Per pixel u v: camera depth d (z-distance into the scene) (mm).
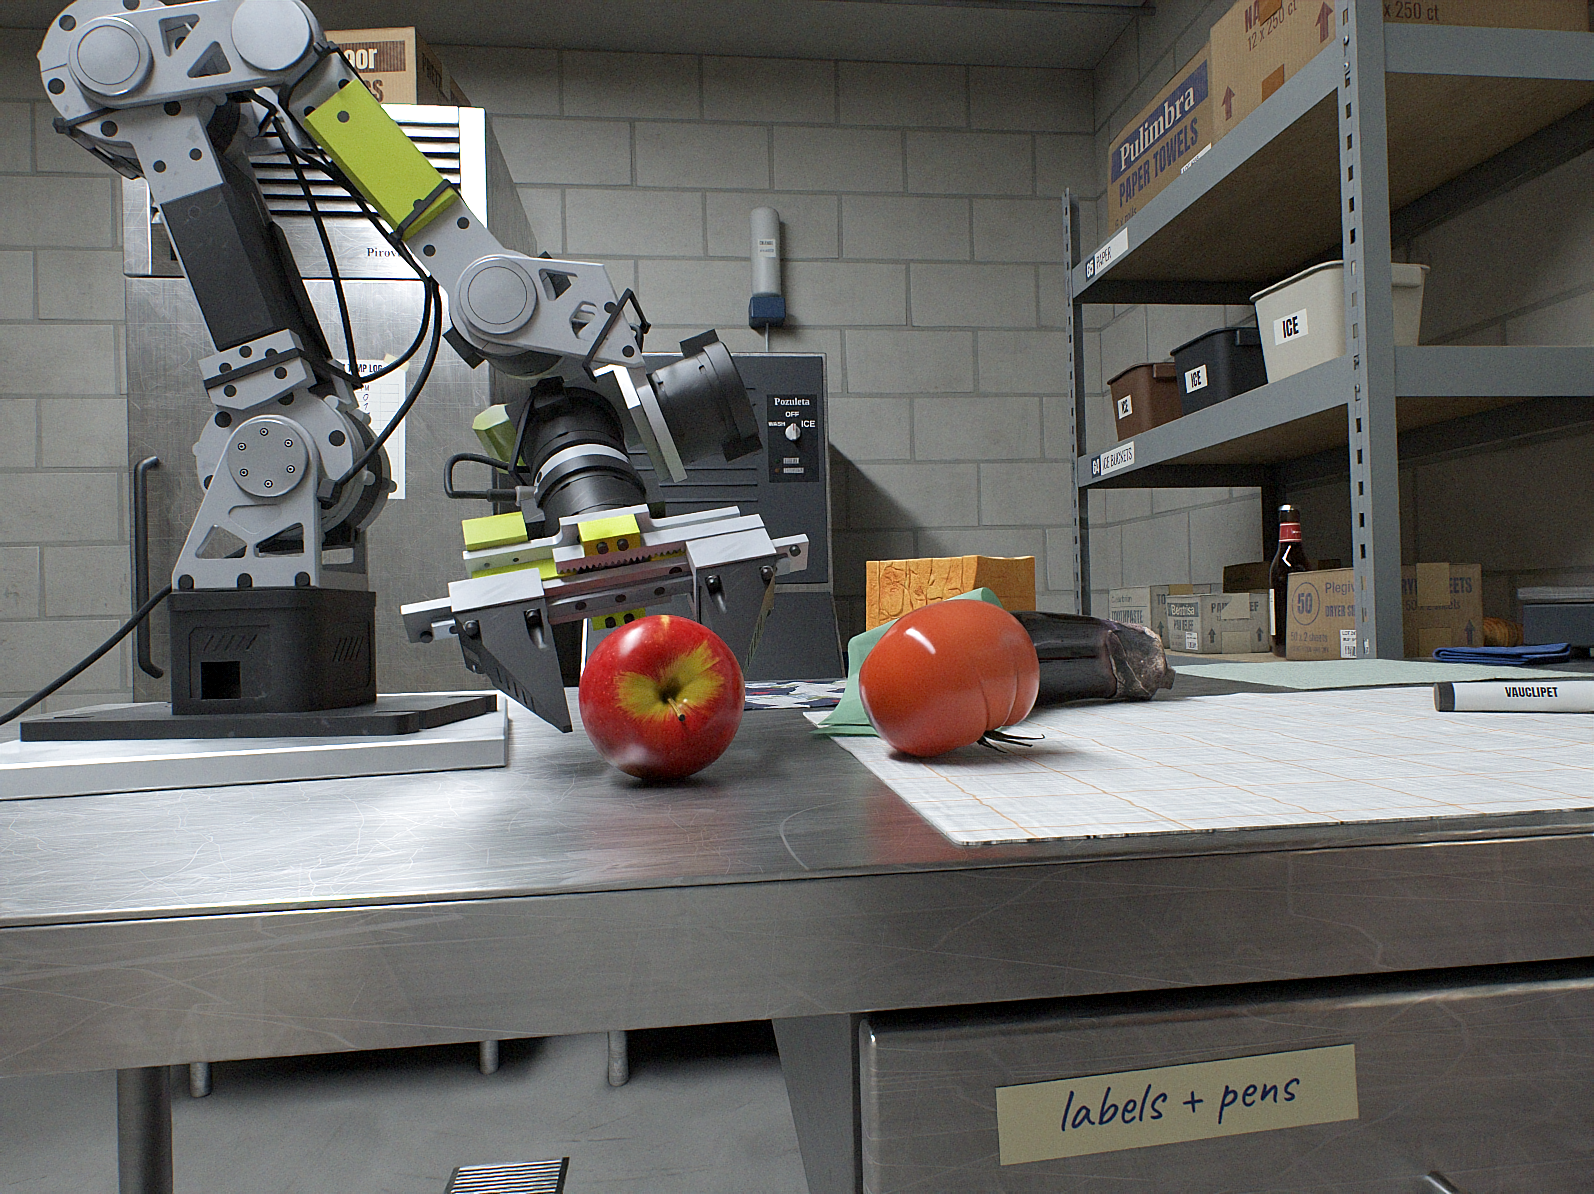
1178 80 1786
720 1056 2200
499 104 2865
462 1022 273
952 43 2920
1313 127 1451
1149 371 1884
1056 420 3052
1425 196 1709
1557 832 313
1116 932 296
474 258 556
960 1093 285
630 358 554
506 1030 274
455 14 2715
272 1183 1749
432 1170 1777
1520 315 1550
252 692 533
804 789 410
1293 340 1411
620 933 278
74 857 324
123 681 2726
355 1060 2230
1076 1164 289
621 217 2902
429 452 2046
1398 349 1204
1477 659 1034
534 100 2877
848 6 2726
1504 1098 305
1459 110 1412
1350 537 1954
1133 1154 291
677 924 280
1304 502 2095
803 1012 284
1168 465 2131
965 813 348
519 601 474
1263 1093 296
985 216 3032
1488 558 1620
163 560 1982
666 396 567
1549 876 313
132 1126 892
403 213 548
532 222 2872
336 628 561
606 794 411
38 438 2709
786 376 2284
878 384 2986
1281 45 1399
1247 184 1646
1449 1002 304
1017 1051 287
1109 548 3050
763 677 2100
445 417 2050
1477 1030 305
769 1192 1682
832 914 285
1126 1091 291
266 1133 1921
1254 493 2279
